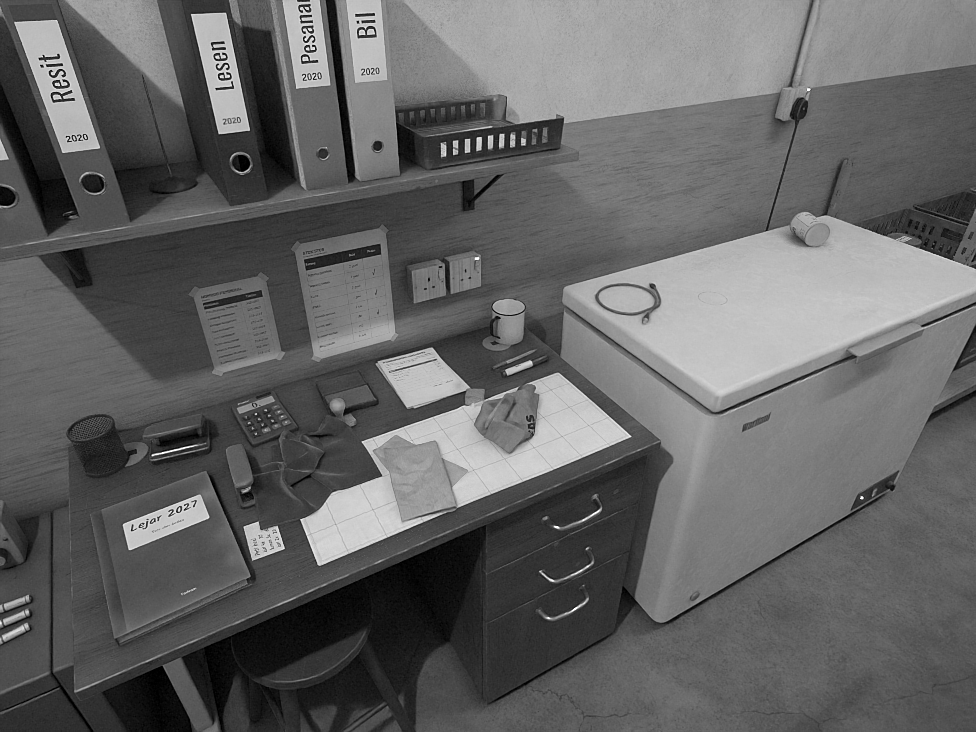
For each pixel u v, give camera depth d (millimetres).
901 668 1701
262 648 1261
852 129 2122
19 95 1008
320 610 1332
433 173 1115
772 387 1395
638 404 1550
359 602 1349
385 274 1500
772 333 1499
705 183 1895
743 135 1875
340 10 933
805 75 1882
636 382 1532
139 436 1350
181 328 1321
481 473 1259
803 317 1563
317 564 1076
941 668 1702
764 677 1679
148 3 1032
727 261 1832
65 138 829
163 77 1091
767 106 1865
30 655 1087
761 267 1800
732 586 1915
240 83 900
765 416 1454
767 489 1664
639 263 1923
